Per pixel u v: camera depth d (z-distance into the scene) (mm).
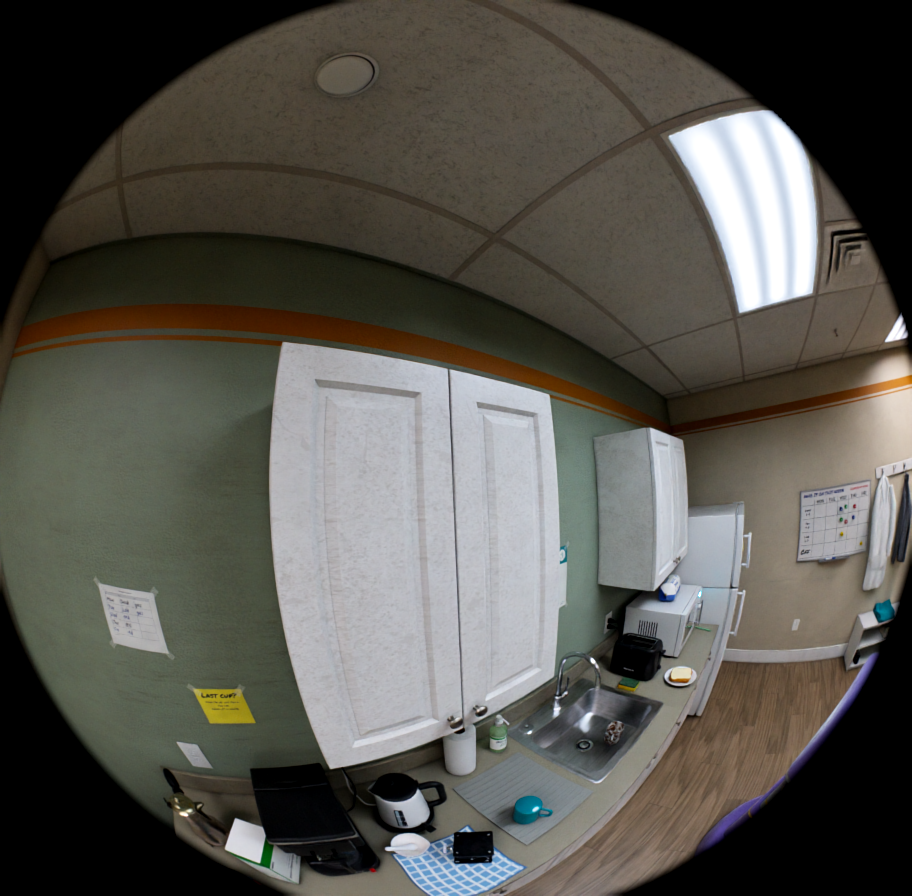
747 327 948
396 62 156
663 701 735
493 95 259
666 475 1215
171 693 318
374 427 443
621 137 302
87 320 270
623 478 1238
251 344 604
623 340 1382
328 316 729
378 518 428
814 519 1014
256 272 608
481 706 454
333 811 232
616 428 1582
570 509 1214
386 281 846
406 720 388
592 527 1307
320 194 511
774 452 1454
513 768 598
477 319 1046
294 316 673
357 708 351
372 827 307
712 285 756
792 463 1283
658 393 2246
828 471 920
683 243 602
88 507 296
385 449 449
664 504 1160
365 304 797
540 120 316
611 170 421
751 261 520
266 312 628
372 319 806
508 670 528
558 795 420
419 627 444
